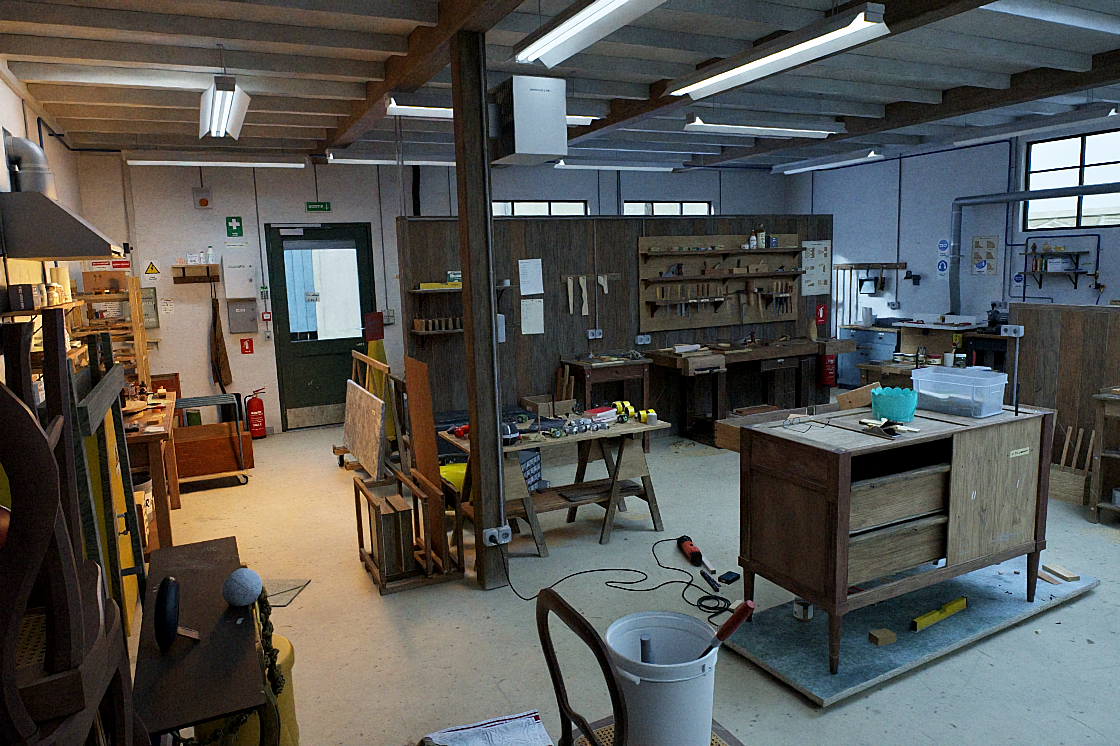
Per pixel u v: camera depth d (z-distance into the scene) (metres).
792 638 3.178
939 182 8.332
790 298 7.570
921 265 8.643
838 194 9.651
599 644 1.575
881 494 2.961
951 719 2.693
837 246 9.748
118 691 1.176
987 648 3.164
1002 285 7.787
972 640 3.141
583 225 6.541
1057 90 5.311
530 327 6.435
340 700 2.955
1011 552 3.274
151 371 7.343
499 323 3.793
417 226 5.910
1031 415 3.239
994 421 3.152
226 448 5.959
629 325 6.866
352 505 5.409
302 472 6.342
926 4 3.476
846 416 3.393
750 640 3.175
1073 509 4.794
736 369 7.464
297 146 7.267
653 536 4.603
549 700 2.910
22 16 3.449
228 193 7.456
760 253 7.375
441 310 6.075
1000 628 3.234
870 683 2.844
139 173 7.100
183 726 1.425
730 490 5.455
